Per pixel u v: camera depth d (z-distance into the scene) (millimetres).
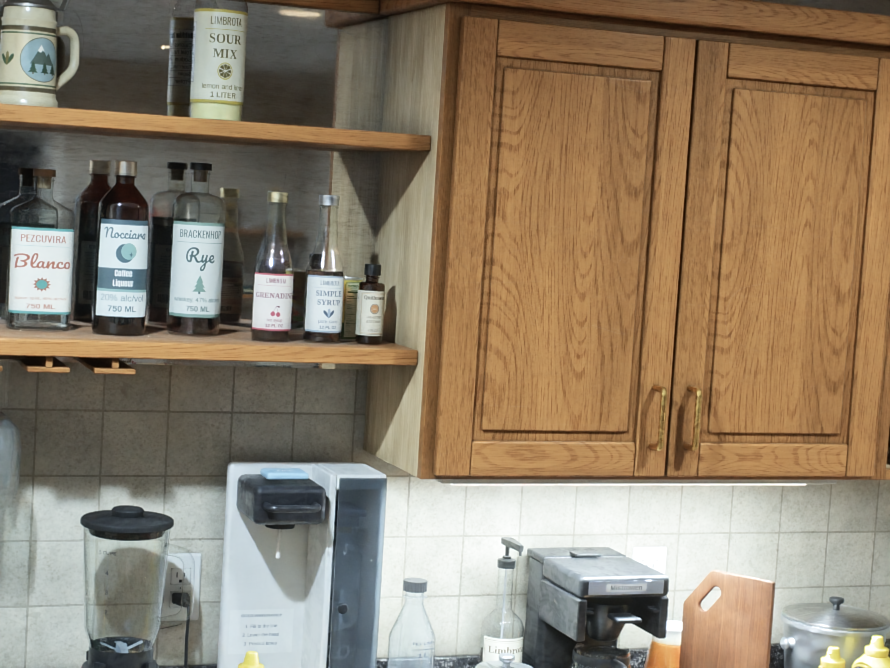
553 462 2809
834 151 2939
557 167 2765
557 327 2791
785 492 3337
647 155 2825
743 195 2886
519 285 2761
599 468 2839
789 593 3362
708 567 3294
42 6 2627
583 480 2894
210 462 2938
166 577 2925
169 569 2926
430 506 3085
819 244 2946
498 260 2745
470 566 3123
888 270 2996
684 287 2862
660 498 3244
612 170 2799
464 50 2690
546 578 3040
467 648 3136
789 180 2914
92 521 2706
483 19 2696
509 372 2770
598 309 2814
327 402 3000
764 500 3323
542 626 3072
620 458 2851
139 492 2901
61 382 2838
